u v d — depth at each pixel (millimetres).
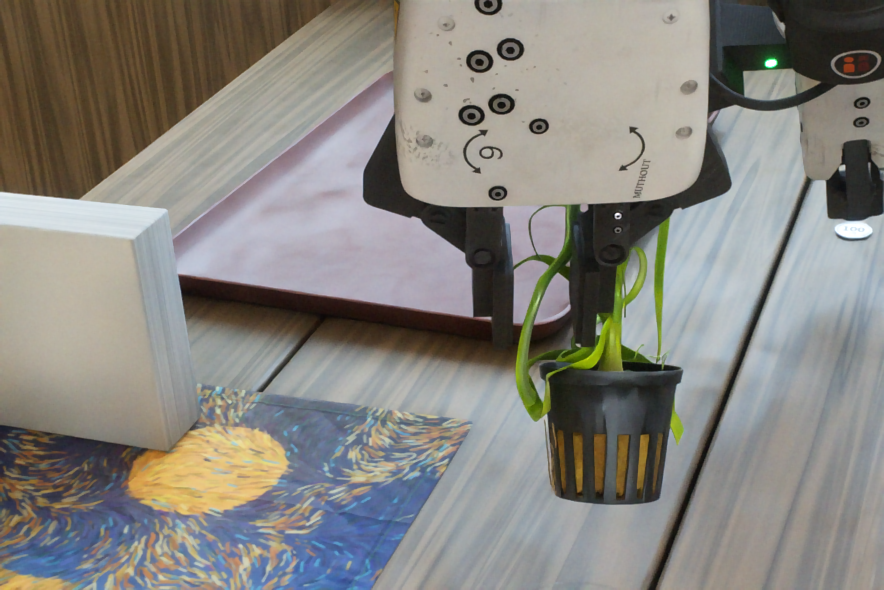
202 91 1743
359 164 1168
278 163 1147
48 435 867
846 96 812
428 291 982
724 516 760
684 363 889
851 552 729
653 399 594
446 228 556
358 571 741
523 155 514
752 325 931
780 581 714
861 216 868
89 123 1815
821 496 769
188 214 1118
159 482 818
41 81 1811
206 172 1183
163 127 1782
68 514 797
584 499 597
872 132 835
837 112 822
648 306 951
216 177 1173
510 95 496
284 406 876
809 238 1016
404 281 996
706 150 537
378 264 1020
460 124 505
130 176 1187
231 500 799
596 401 590
